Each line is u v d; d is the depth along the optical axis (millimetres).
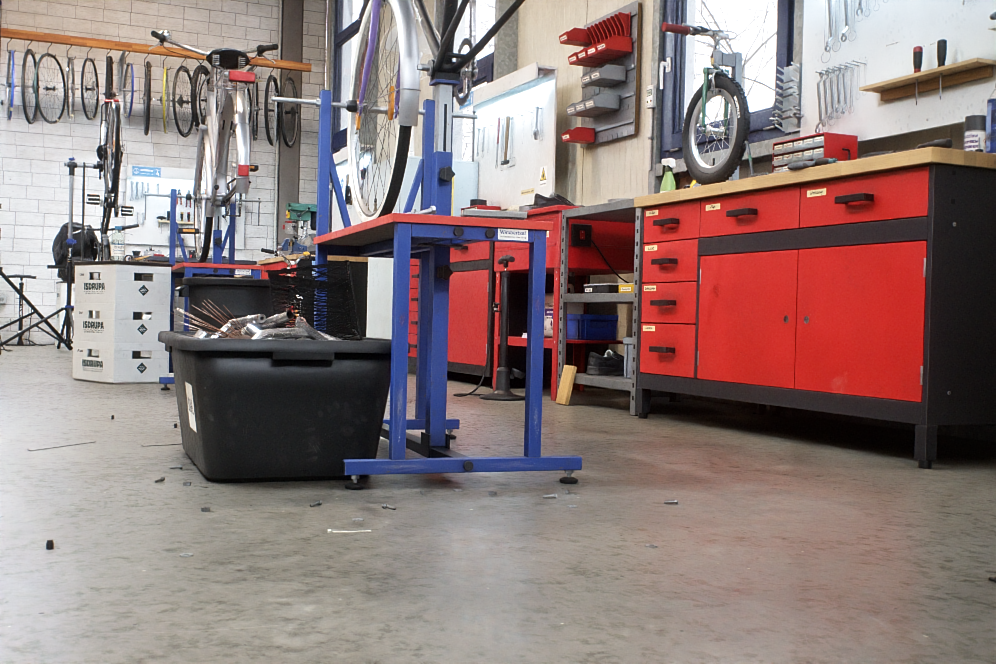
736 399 3699
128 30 10931
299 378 2400
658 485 2525
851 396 3199
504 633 1307
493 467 2455
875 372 3113
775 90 4647
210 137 5690
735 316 3713
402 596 1467
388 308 7352
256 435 2388
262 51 5811
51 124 10671
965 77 3646
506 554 1745
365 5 3401
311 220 10721
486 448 3154
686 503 2283
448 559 1698
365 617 1361
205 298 4724
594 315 5191
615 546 1829
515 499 2278
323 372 2416
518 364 5885
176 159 11141
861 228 3174
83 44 10361
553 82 6460
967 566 1743
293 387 2399
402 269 2376
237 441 2376
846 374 3220
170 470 2560
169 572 1567
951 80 3700
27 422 3531
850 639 1319
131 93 10337
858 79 4137
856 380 3182
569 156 6622
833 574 1663
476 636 1292
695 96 4199
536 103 6662
